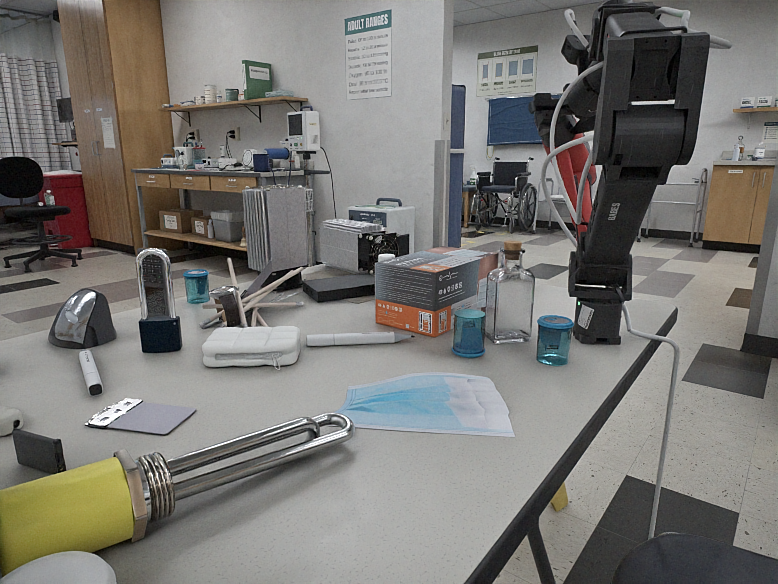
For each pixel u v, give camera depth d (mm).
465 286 819
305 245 1045
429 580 335
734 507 1542
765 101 5316
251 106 4671
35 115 6670
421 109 3619
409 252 3696
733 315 3333
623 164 528
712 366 2548
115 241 5549
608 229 638
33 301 3736
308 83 4205
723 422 2024
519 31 6840
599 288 764
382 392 581
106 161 5322
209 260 5129
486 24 7090
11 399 585
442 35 3413
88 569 264
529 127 6932
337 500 412
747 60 5472
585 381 622
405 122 3719
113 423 526
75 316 731
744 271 4540
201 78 5024
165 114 5395
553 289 1037
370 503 408
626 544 1399
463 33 7315
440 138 3573
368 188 4044
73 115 5561
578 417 538
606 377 633
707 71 5699
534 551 1020
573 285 743
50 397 589
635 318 855
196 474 446
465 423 527
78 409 561
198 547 364
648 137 501
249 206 1000
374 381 626
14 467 458
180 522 388
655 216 6296
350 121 4020
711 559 745
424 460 465
